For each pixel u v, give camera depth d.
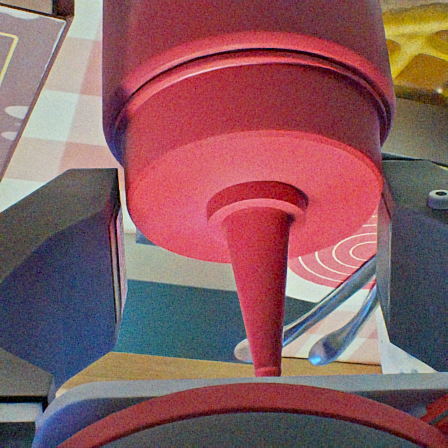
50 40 0.382
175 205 0.190
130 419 0.094
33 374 0.128
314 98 0.178
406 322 0.180
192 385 0.102
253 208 0.185
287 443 0.086
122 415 0.095
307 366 0.695
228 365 0.678
